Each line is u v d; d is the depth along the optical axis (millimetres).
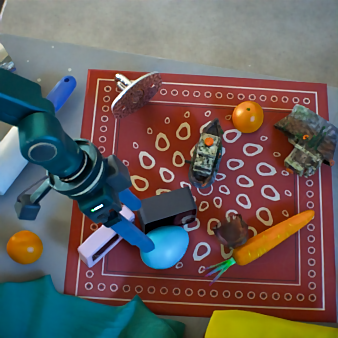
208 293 989
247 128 1061
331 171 1071
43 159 742
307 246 1020
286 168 1055
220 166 1070
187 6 2091
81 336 946
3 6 2084
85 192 794
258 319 865
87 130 1090
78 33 2042
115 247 1014
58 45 1154
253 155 1079
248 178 1063
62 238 1018
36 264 1001
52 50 1150
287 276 1001
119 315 950
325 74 2004
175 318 973
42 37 2034
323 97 1125
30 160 745
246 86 1129
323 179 1065
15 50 1149
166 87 1125
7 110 736
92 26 2053
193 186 1056
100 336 938
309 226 1033
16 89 738
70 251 1010
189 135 1091
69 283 990
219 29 2059
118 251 1011
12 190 1047
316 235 1028
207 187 1054
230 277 999
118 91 1120
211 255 1012
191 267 1004
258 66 2009
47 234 1020
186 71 1139
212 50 2028
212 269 1003
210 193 1052
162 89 1123
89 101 1112
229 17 2078
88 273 997
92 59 1144
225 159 1075
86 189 789
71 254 1008
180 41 2038
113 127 1094
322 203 1049
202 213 1038
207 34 2050
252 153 1080
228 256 1012
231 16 2079
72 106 1108
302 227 1032
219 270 1003
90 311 964
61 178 831
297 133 1053
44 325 938
